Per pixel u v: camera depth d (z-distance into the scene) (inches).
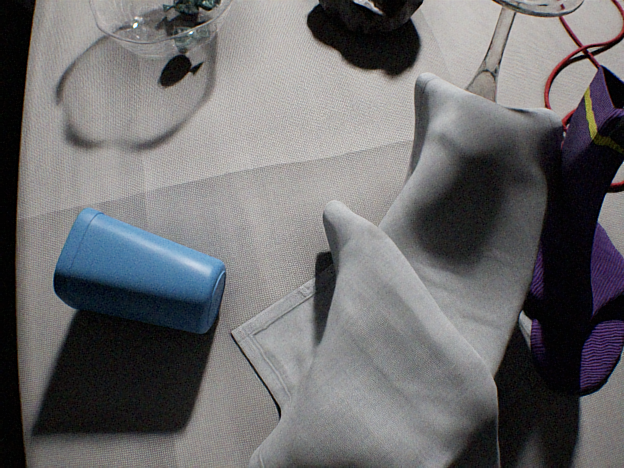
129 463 13.31
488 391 10.38
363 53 18.63
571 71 18.53
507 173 11.48
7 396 41.84
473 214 11.53
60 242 15.78
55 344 14.54
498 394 14.01
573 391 13.94
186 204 16.28
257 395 14.09
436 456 9.89
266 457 10.52
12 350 43.44
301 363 14.21
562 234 13.21
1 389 42.06
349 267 11.76
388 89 18.00
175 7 18.78
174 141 17.17
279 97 17.84
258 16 19.36
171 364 14.39
